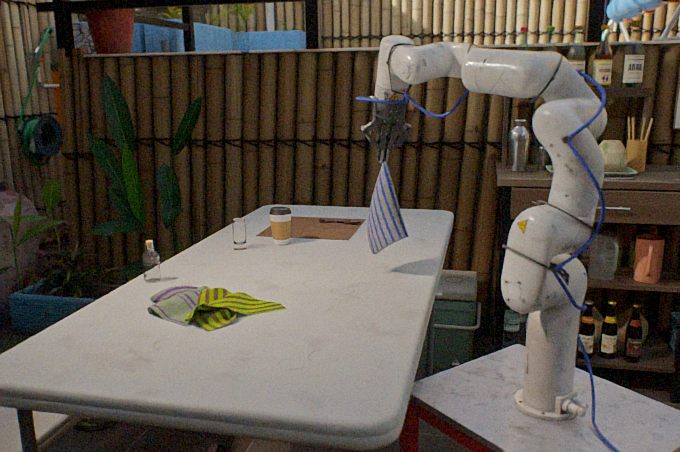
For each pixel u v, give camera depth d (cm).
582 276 117.4
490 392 131.8
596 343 257.3
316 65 288.2
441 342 264.5
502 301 243.2
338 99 287.5
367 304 135.4
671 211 219.1
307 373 104.0
